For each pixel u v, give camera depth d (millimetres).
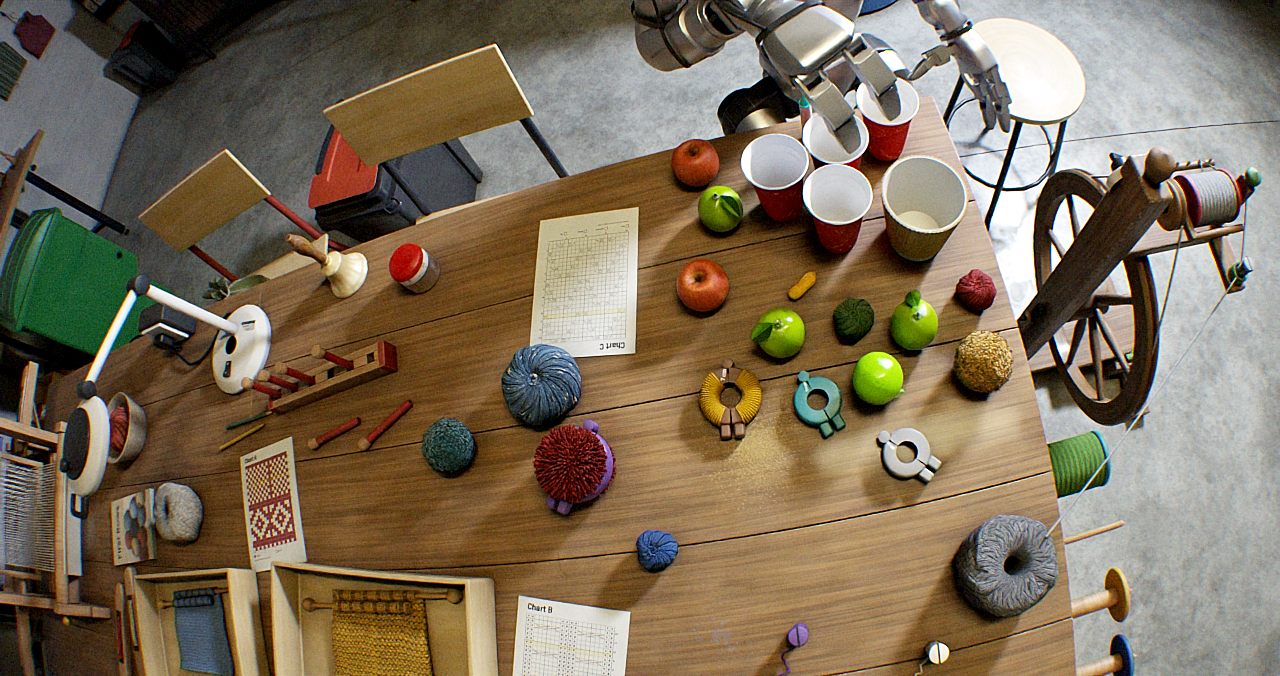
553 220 911
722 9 579
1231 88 1303
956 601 626
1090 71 1476
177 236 1296
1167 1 1444
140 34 2683
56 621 1078
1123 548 1145
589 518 774
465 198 1854
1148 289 745
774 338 718
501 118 1095
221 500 963
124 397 1076
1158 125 1368
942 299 728
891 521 675
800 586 683
